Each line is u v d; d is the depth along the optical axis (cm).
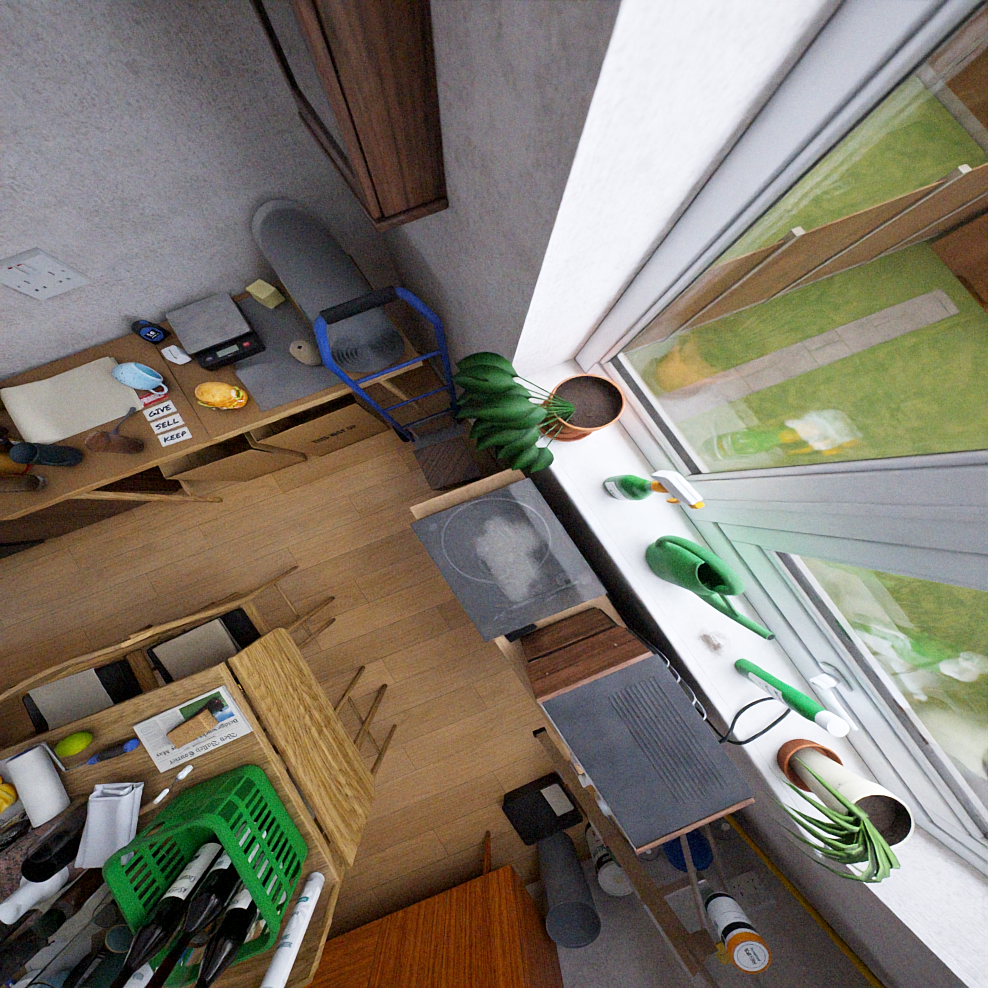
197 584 156.7
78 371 88.5
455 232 48.9
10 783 79.3
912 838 59.7
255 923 72.6
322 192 75.7
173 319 86.0
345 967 115.0
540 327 49.5
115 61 47.6
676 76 20.4
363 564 157.0
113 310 84.3
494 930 109.6
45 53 44.9
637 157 25.4
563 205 27.3
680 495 47.9
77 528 150.5
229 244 79.2
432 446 119.3
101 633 155.0
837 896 77.7
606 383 58.0
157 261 76.7
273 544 158.1
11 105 47.9
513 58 23.1
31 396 87.3
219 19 47.5
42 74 46.4
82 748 76.7
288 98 58.3
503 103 26.3
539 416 48.4
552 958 115.0
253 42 50.7
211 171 64.2
